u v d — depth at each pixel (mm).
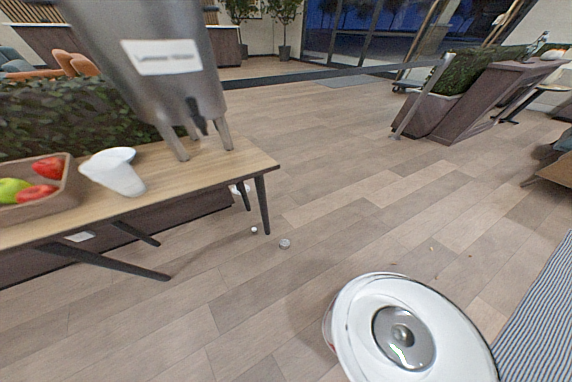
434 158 1945
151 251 1112
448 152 2042
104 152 598
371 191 1544
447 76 1734
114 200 479
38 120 555
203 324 848
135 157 630
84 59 1987
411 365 533
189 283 980
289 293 951
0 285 882
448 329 640
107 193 498
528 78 1701
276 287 971
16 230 407
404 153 2012
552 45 2282
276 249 1135
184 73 395
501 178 1704
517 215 1370
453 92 1806
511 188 1600
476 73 1730
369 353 621
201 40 389
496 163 1891
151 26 321
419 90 1938
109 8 291
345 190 1548
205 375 726
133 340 802
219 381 714
